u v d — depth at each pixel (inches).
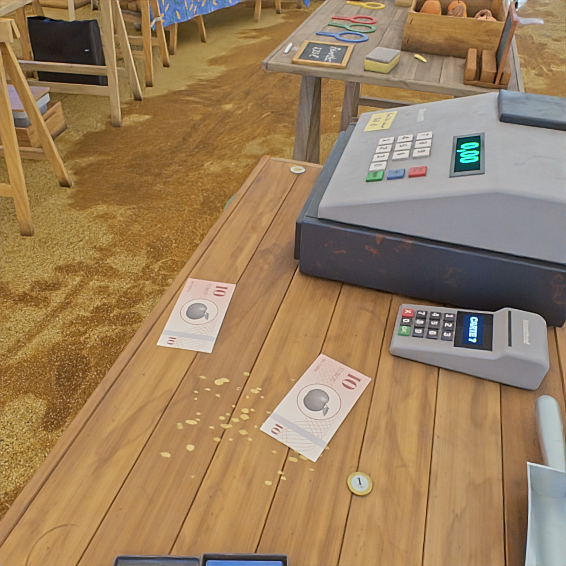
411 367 23.61
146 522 17.84
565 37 178.92
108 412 21.18
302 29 65.69
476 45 57.82
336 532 17.80
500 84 51.41
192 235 82.01
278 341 24.53
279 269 28.67
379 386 22.71
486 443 20.71
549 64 155.29
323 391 22.29
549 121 26.84
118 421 20.87
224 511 18.23
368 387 22.63
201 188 93.11
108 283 72.54
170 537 17.49
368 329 25.35
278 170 37.29
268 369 23.21
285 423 21.01
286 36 167.75
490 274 24.57
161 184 93.68
